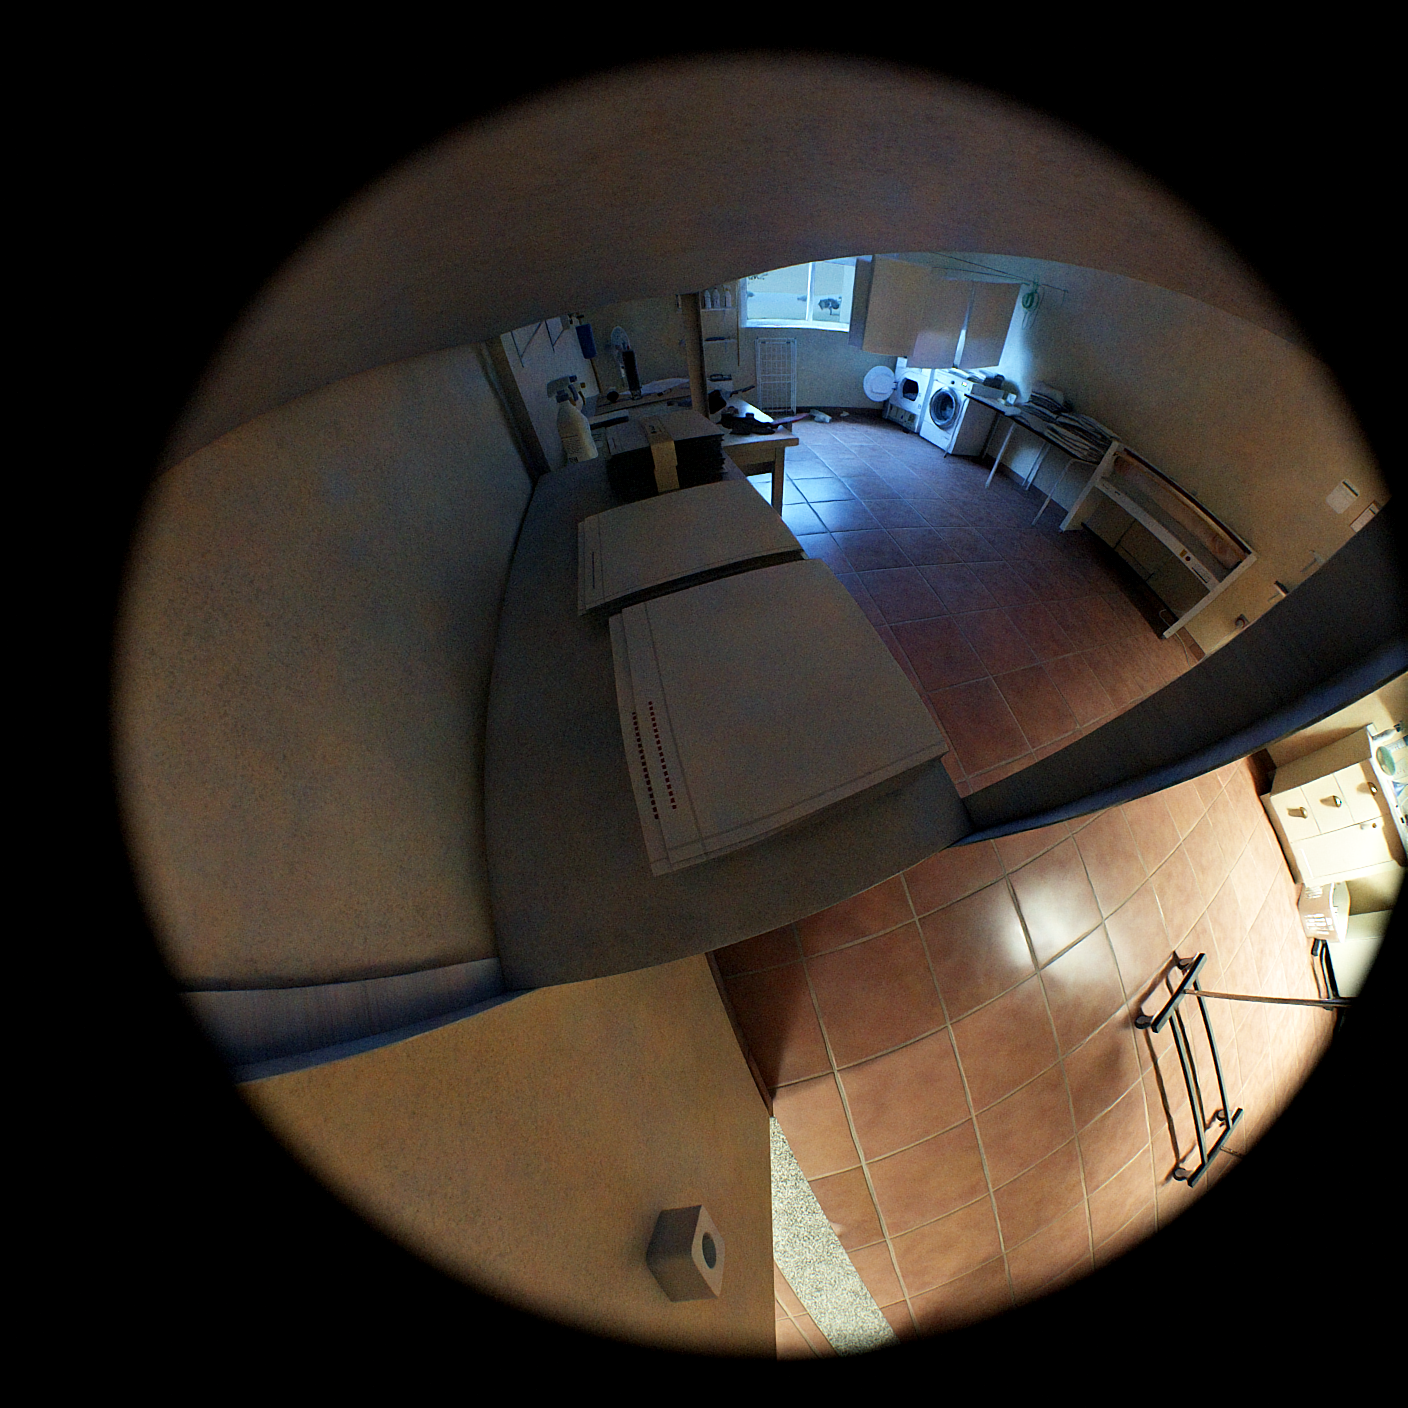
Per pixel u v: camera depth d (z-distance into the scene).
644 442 0.468
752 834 0.187
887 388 3.055
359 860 0.122
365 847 0.130
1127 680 1.481
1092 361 1.419
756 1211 0.241
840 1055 0.752
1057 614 1.723
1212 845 0.940
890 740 0.215
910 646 1.547
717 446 0.509
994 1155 0.475
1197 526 1.168
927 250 0.090
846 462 2.628
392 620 0.201
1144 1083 0.467
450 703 0.266
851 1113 0.640
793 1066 0.737
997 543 2.072
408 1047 0.088
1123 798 0.104
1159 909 0.852
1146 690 1.447
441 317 0.103
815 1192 0.476
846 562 1.852
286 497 0.087
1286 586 0.794
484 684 0.336
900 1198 0.434
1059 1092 0.561
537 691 0.326
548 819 0.260
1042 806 0.184
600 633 0.364
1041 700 1.403
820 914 0.995
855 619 0.269
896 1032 0.781
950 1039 0.749
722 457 0.520
